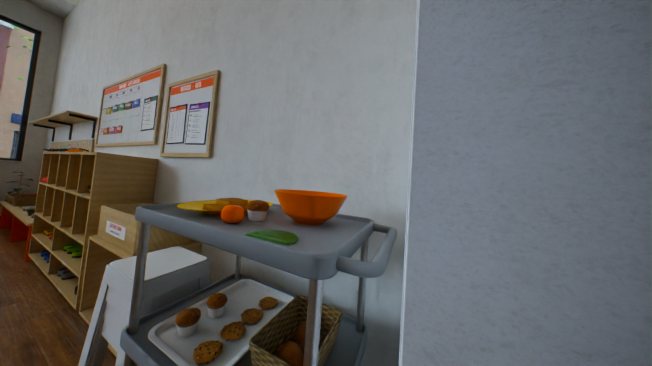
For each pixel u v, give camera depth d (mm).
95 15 2705
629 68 110
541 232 121
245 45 1246
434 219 146
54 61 3460
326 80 956
